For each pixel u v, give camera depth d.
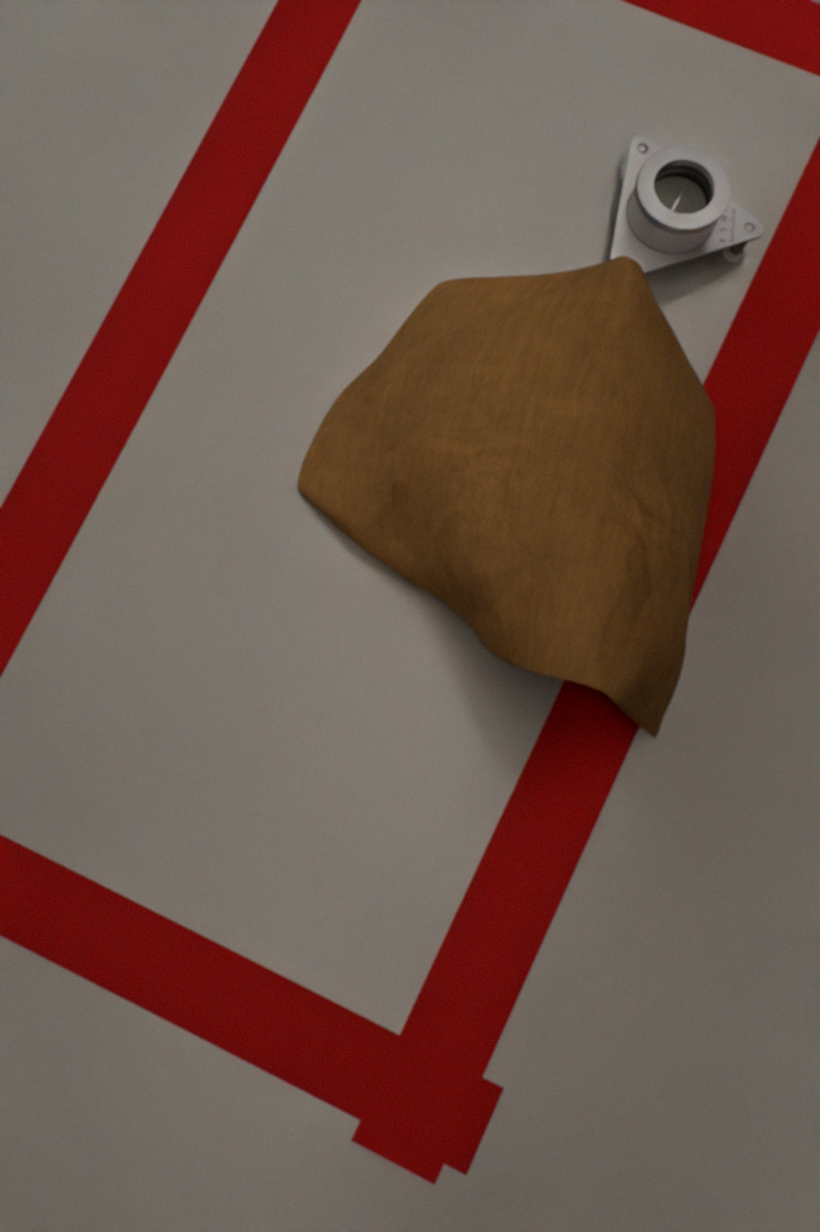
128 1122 0.548
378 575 0.599
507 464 0.532
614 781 0.577
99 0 0.667
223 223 0.639
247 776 0.579
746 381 0.618
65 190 0.644
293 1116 0.547
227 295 0.631
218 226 0.638
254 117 0.651
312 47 0.660
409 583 0.598
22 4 0.667
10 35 0.663
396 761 0.580
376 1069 0.551
